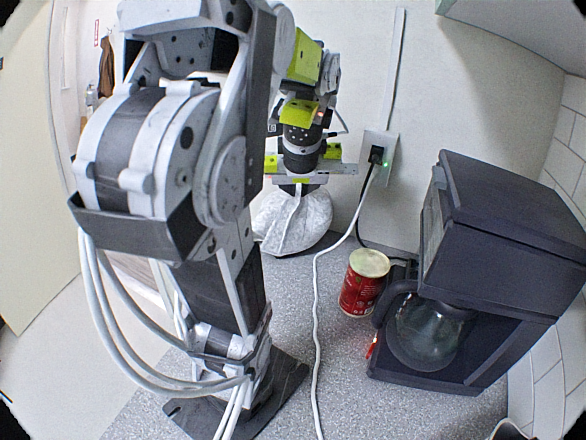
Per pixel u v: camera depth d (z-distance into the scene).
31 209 1.104
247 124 0.125
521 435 0.125
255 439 0.303
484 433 0.279
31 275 1.134
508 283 0.228
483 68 0.431
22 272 1.058
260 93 0.129
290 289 0.559
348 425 0.330
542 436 0.159
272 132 0.479
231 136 0.120
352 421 0.335
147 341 1.286
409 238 0.689
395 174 0.624
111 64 2.312
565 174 0.352
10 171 0.899
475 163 0.323
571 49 0.177
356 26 0.489
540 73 0.370
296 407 0.354
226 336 0.258
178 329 0.245
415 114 0.541
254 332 0.243
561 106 0.360
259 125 0.139
